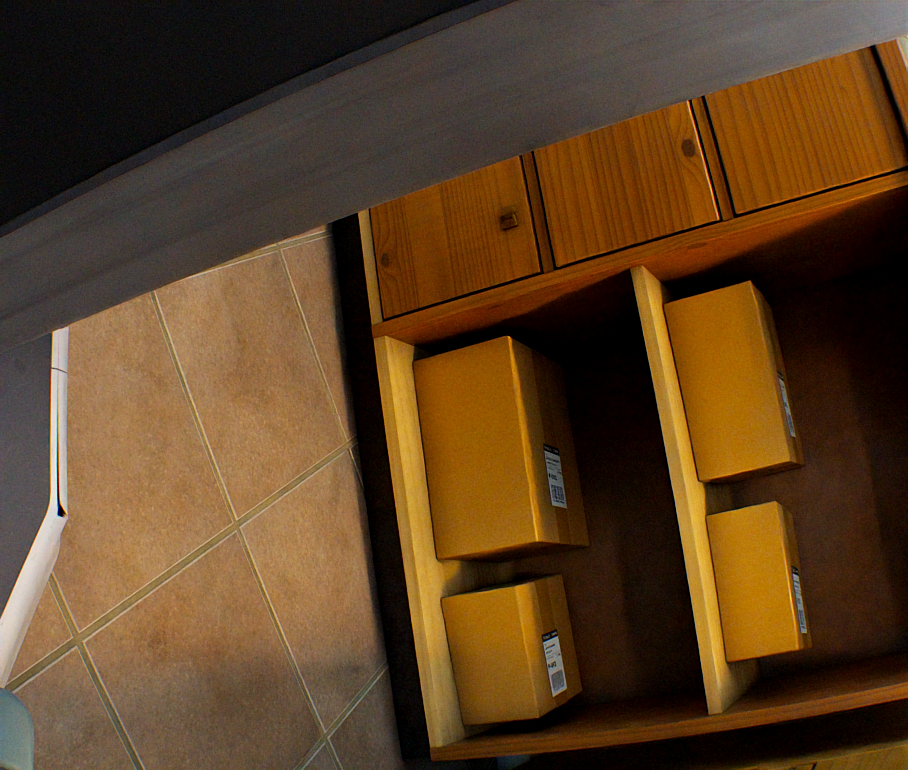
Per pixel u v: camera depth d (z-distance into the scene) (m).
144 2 0.373
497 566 1.597
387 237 1.461
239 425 1.225
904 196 1.171
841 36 0.344
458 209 1.414
